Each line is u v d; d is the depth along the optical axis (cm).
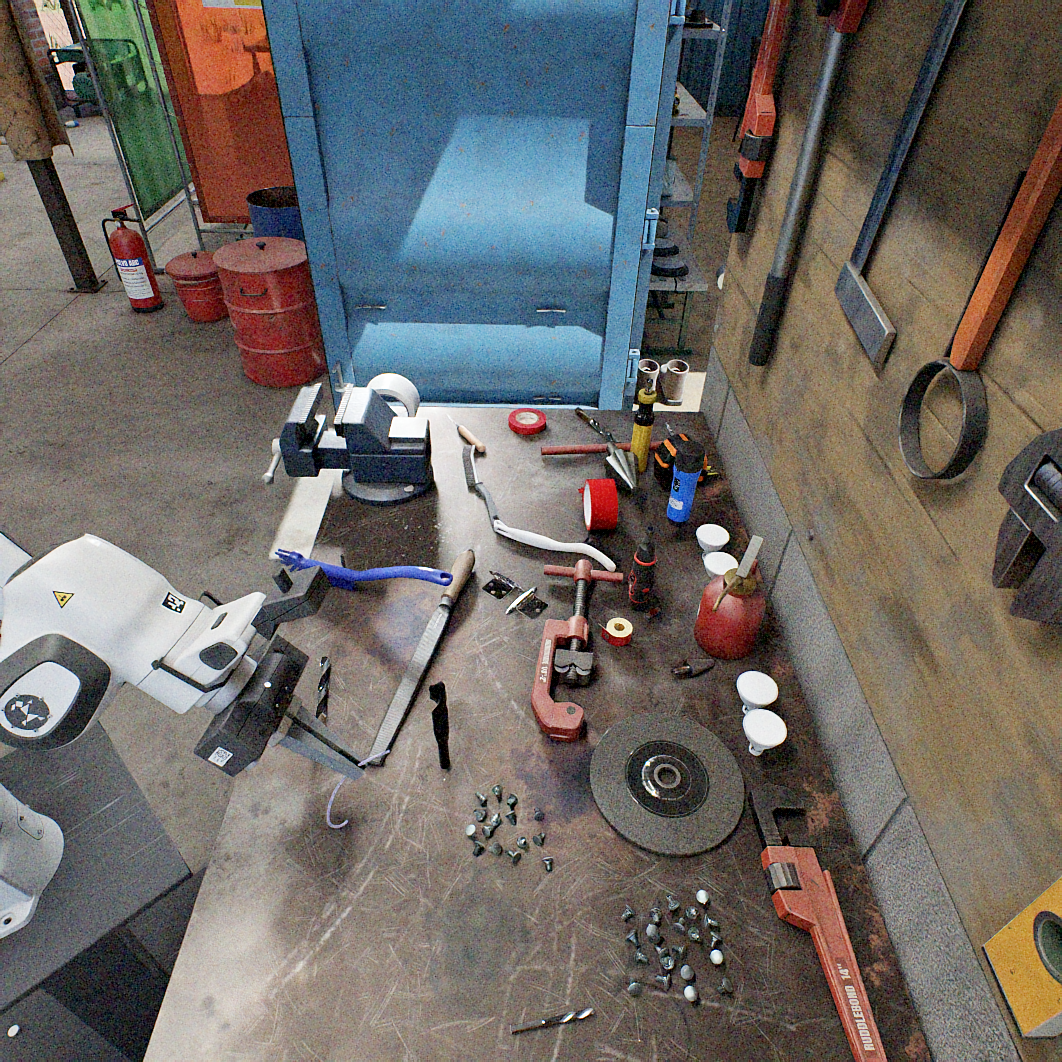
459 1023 65.9
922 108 64.0
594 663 97.6
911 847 69.4
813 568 88.6
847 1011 66.0
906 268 68.1
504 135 229.6
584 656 94.9
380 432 117.4
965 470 58.8
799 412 93.6
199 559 236.3
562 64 217.2
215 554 238.3
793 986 68.9
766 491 111.2
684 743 87.8
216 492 262.9
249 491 263.8
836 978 67.9
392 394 131.6
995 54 55.7
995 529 55.0
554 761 86.3
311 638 99.6
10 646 58.9
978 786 56.7
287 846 77.7
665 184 377.6
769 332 100.3
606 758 85.9
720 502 124.9
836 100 83.7
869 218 73.4
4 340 346.1
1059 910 44.7
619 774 84.4
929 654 63.6
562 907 73.8
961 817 58.8
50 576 58.1
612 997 67.8
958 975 61.8
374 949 70.3
